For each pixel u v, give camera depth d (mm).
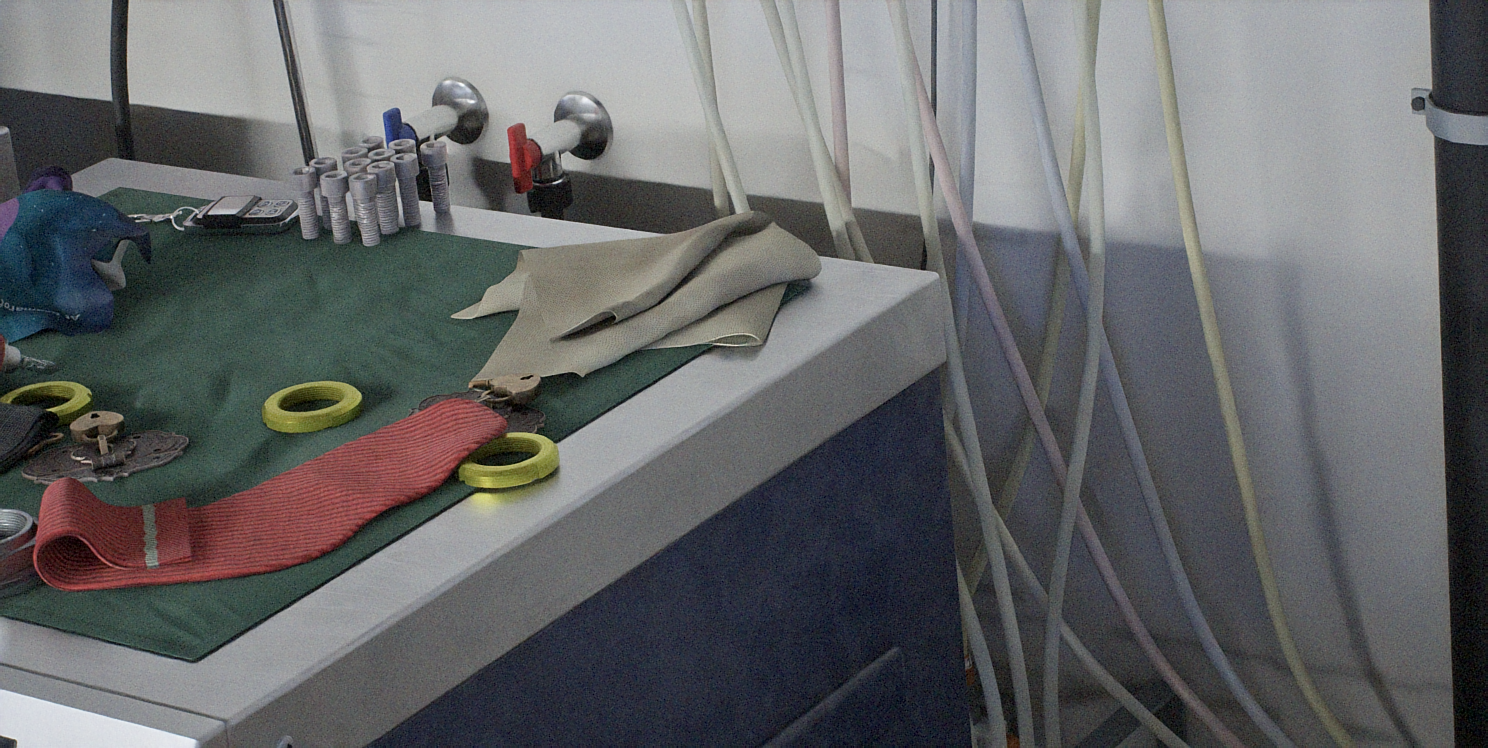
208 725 1773
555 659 1991
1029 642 2703
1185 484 2570
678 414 2082
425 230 2427
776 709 2177
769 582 2153
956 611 2333
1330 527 2512
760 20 2639
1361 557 2506
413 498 1995
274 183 2554
